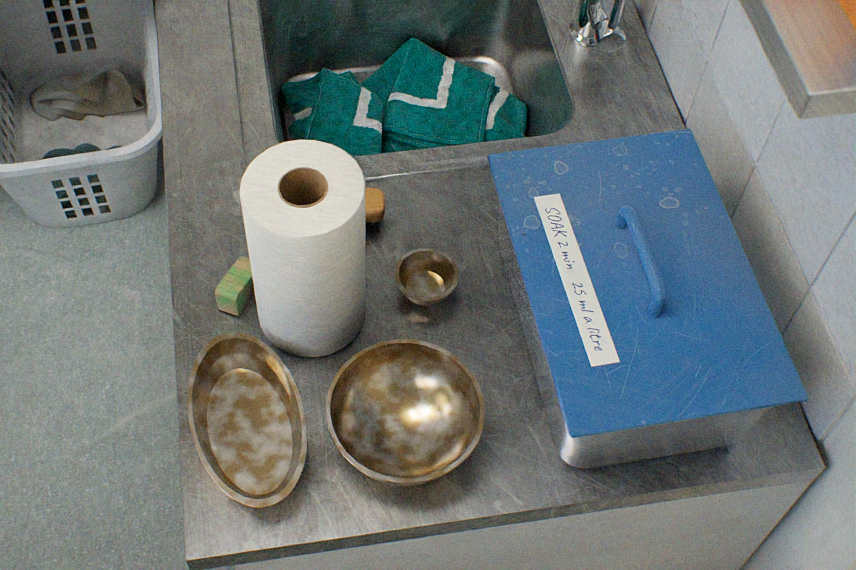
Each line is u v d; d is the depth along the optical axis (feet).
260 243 3.196
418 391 3.553
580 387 3.164
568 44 4.497
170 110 4.273
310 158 3.259
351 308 3.519
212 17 4.570
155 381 6.897
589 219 3.509
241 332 3.578
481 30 5.107
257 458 3.437
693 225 3.501
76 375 6.914
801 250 3.468
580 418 3.108
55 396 6.828
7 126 7.740
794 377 3.192
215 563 3.316
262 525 3.323
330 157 3.263
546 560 3.782
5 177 6.758
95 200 7.312
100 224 7.586
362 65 5.165
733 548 4.002
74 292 7.266
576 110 4.291
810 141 3.329
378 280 3.834
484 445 3.482
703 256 3.432
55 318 7.150
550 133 4.622
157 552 6.272
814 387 3.491
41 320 7.140
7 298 7.232
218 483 3.280
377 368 3.538
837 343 3.315
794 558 3.841
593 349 3.234
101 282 7.314
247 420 3.511
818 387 3.465
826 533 3.583
